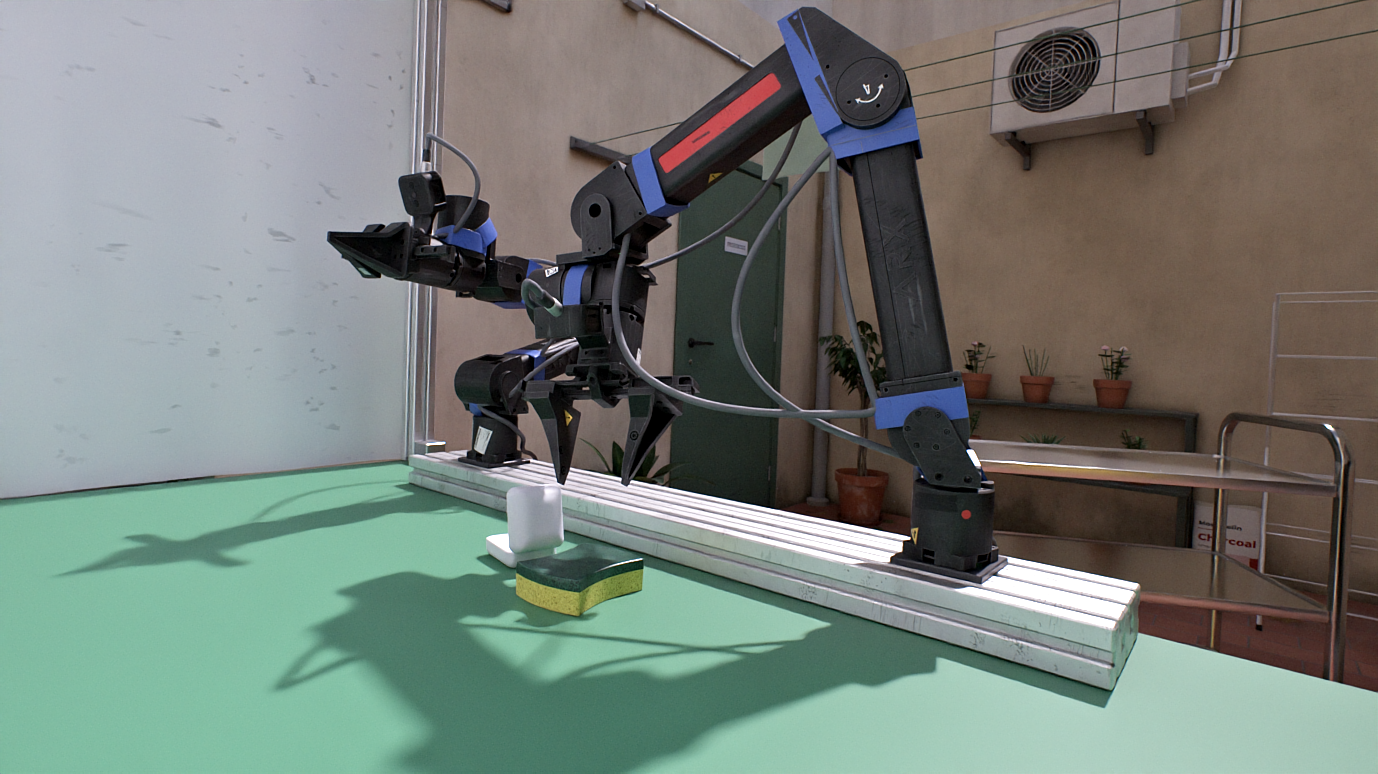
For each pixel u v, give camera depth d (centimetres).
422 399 117.4
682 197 63.8
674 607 54.8
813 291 465.0
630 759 34.1
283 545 66.9
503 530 75.6
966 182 411.6
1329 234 310.7
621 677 42.7
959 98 414.2
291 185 103.7
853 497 408.5
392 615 50.9
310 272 106.6
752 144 60.8
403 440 117.5
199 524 73.2
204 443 97.7
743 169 394.5
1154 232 351.8
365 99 112.2
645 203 61.8
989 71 403.2
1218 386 335.3
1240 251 330.2
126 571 58.1
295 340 105.2
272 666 42.3
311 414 107.7
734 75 385.8
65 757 32.8
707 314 377.2
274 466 103.7
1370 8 303.0
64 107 84.4
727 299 390.7
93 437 88.0
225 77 97.1
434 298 117.2
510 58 271.8
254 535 69.9
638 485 83.5
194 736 34.7
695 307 369.0
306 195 105.6
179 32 93.0
